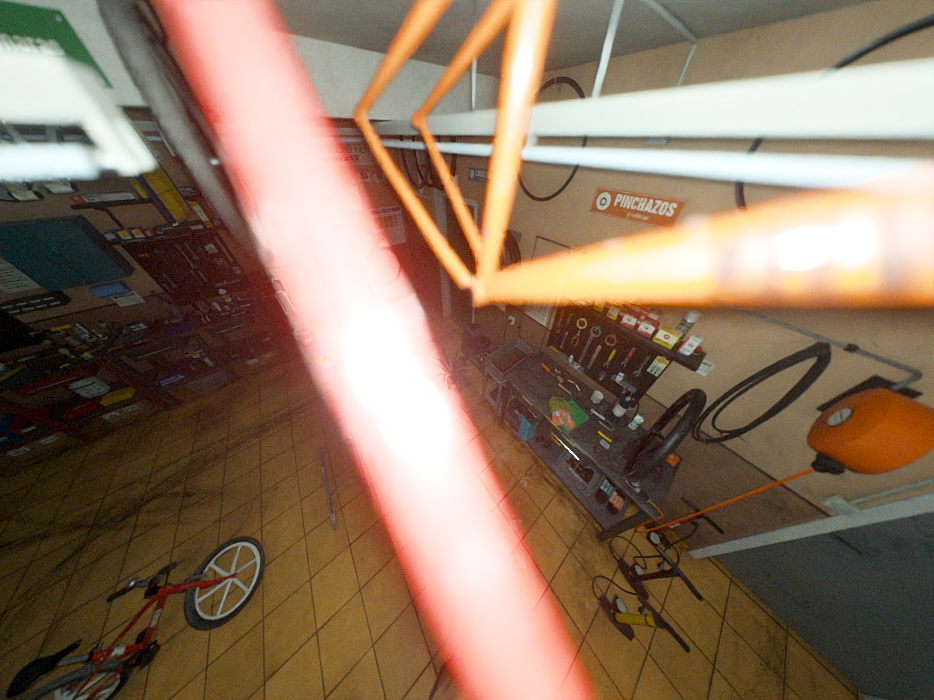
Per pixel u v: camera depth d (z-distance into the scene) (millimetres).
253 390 3234
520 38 214
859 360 984
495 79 1700
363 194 3722
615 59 1256
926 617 1179
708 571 1927
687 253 170
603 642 1647
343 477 2423
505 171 288
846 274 121
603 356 1971
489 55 1256
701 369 1449
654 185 1314
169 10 842
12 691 1115
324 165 104
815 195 929
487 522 98
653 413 1812
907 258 106
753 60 931
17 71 247
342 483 2381
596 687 1511
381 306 98
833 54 806
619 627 1690
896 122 265
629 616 1558
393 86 1349
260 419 2906
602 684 1520
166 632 1656
